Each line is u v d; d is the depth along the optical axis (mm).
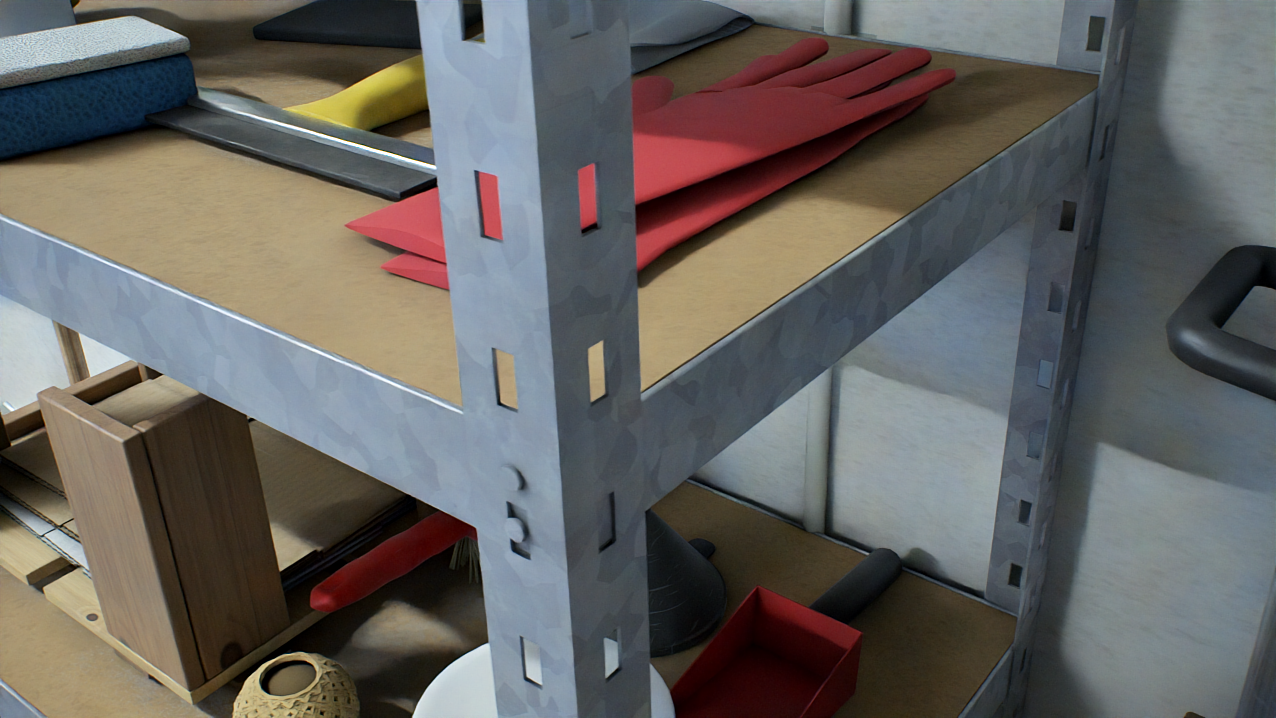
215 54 724
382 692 760
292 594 812
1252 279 444
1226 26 603
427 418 363
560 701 375
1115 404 719
